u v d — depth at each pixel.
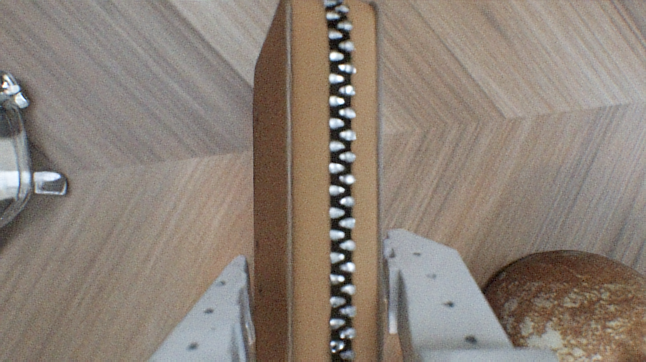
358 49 0.082
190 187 0.145
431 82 0.166
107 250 0.139
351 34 0.082
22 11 0.132
